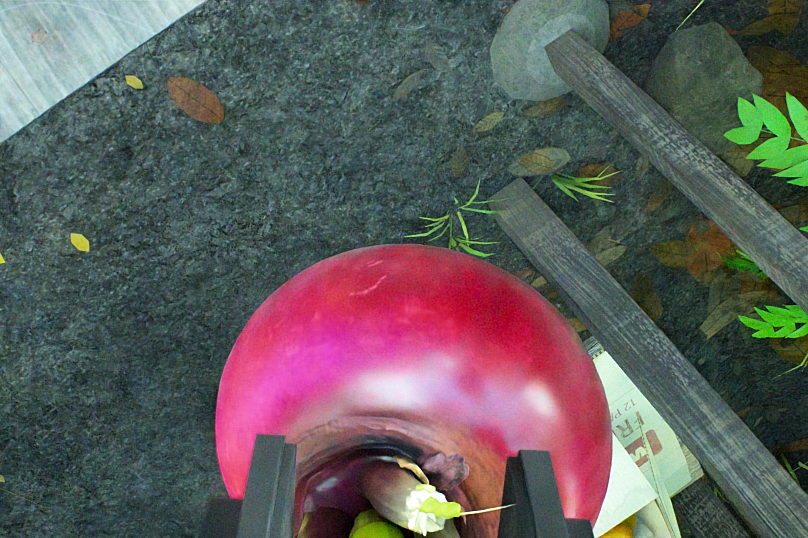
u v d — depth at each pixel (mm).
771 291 2155
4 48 473
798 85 1772
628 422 1794
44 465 1749
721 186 1399
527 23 1627
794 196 1962
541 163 1809
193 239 1629
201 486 1910
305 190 1660
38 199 1493
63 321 1616
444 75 1645
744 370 2360
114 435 1772
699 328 2211
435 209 1778
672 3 1687
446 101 1672
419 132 1684
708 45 1701
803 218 1999
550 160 1813
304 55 1535
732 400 2404
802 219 2002
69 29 480
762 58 1742
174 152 1538
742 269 1730
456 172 1751
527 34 1632
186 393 1784
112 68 1433
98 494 1828
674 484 1953
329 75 1569
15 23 469
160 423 1796
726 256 2099
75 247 1557
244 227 1653
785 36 1705
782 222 1339
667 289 2110
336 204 1697
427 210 1773
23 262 1536
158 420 1791
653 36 1745
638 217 1971
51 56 484
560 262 1687
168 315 1686
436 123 1687
